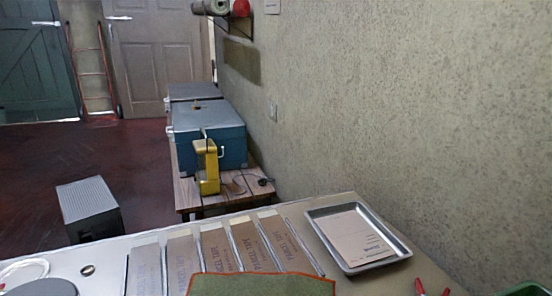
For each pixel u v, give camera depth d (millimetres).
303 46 1055
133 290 459
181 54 3648
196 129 1516
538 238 426
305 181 1187
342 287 503
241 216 676
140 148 2977
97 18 3434
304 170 1182
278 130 1413
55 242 1736
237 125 1585
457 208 546
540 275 430
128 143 3086
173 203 2121
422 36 571
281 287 466
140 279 478
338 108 887
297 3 1057
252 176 1615
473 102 492
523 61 416
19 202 2092
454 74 518
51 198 2145
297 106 1169
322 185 1050
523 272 451
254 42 1600
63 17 3319
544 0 385
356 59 775
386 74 677
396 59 642
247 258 525
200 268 503
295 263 516
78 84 3430
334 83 891
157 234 614
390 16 643
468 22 483
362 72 758
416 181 632
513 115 437
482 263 513
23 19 3190
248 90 1842
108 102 3798
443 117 550
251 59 1694
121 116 3735
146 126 3565
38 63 3388
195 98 2093
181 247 546
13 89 3393
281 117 1353
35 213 1982
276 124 1429
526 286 379
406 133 642
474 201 512
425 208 618
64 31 3369
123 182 2370
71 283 469
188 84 2491
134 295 451
